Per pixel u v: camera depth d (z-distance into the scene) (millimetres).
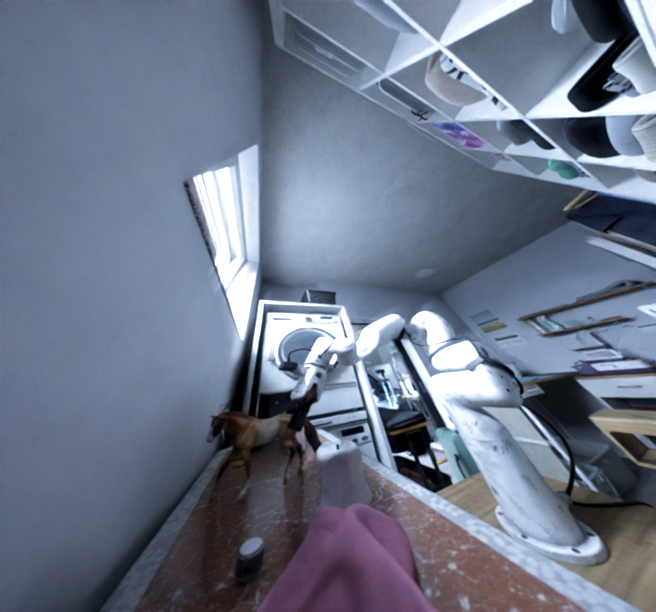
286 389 888
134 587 151
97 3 119
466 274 2665
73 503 138
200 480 341
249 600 130
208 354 435
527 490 275
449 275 2635
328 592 111
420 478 920
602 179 645
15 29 86
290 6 422
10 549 104
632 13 189
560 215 1773
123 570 205
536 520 258
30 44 91
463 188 1393
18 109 90
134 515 215
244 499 258
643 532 251
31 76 93
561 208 1692
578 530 249
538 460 1086
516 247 2182
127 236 163
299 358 1489
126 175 155
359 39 473
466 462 1109
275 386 880
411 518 187
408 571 125
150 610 131
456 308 2910
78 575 149
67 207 114
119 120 144
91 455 150
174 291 252
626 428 993
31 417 107
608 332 1595
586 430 1652
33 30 92
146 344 204
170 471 297
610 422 1039
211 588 141
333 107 908
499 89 405
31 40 92
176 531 212
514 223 1804
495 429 329
